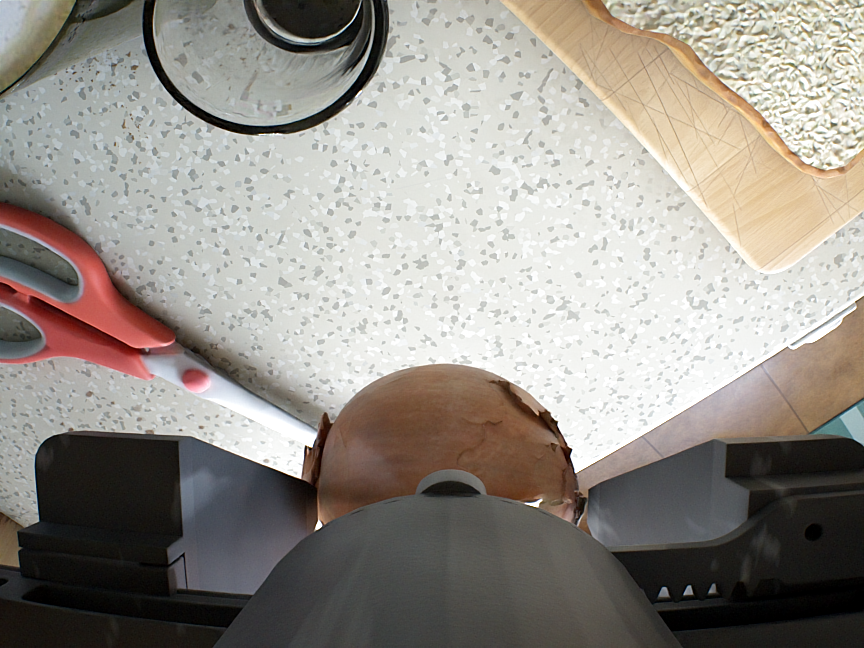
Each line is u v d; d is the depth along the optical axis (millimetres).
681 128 200
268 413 271
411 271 246
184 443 114
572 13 182
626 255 243
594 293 251
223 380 262
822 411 1489
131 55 200
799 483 102
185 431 287
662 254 242
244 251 240
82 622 91
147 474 111
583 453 295
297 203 231
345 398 277
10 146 215
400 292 250
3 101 205
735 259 243
